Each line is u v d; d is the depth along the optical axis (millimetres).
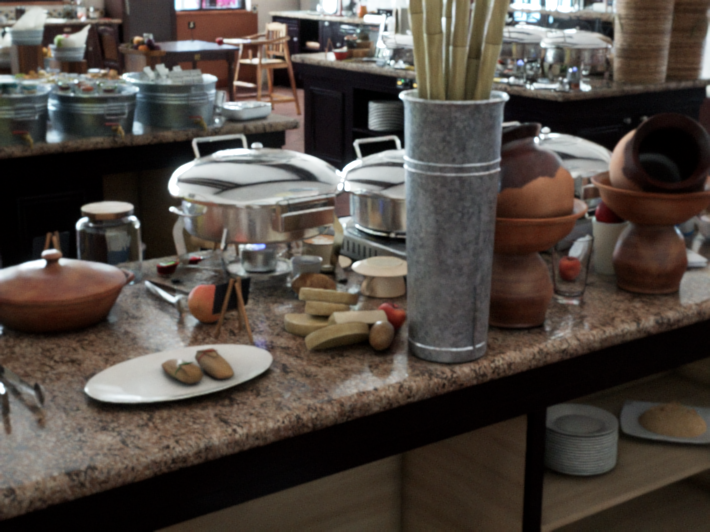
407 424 2245
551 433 2840
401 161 2937
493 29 2106
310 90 8613
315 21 13912
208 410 2032
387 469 2909
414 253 2238
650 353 2652
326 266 2802
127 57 6646
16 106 4660
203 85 5152
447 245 2192
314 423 2046
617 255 2751
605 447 2819
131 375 2176
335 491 2821
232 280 2371
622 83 6937
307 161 2700
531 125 2409
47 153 4762
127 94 4947
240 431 1961
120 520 1905
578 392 2551
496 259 2466
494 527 2668
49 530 1831
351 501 2860
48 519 1826
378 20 12709
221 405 2054
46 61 7338
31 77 6472
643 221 2667
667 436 3056
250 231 2594
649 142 2769
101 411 2026
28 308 2373
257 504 2686
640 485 2798
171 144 5143
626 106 6862
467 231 2187
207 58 11118
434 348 2259
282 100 11881
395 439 2252
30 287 2401
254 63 11737
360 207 2961
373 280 2686
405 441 2270
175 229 2771
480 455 2669
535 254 2471
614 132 6887
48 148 4753
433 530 2866
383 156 2998
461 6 2084
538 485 2558
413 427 2256
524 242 2373
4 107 4666
